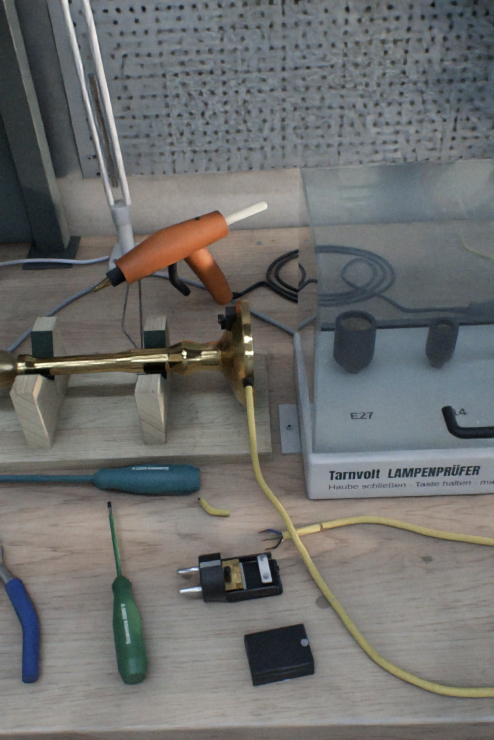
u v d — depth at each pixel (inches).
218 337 32.94
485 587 22.37
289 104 35.07
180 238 30.26
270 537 24.20
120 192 39.53
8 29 31.68
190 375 27.32
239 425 27.53
